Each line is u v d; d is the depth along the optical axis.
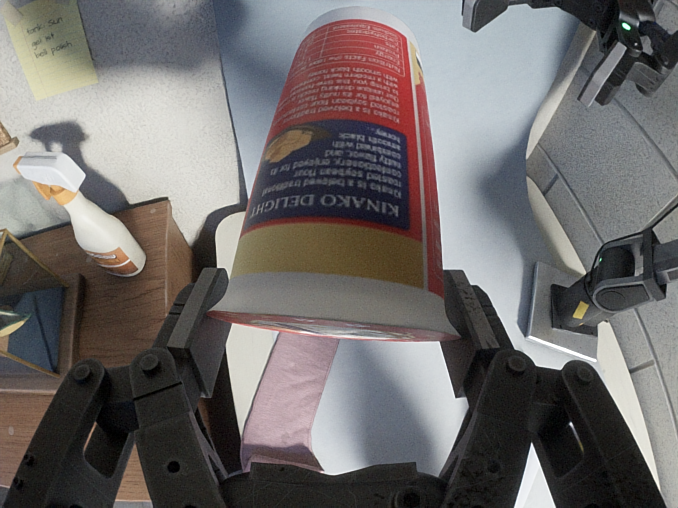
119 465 0.064
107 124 0.370
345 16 0.101
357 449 0.393
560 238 0.585
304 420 0.406
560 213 0.615
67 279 0.402
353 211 0.074
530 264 0.549
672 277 0.294
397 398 0.430
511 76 0.438
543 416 0.071
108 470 0.061
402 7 0.322
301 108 0.089
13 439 0.286
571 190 0.575
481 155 0.554
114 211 0.509
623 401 0.424
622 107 0.405
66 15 0.225
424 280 0.077
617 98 0.407
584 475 0.053
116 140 0.397
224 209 0.594
